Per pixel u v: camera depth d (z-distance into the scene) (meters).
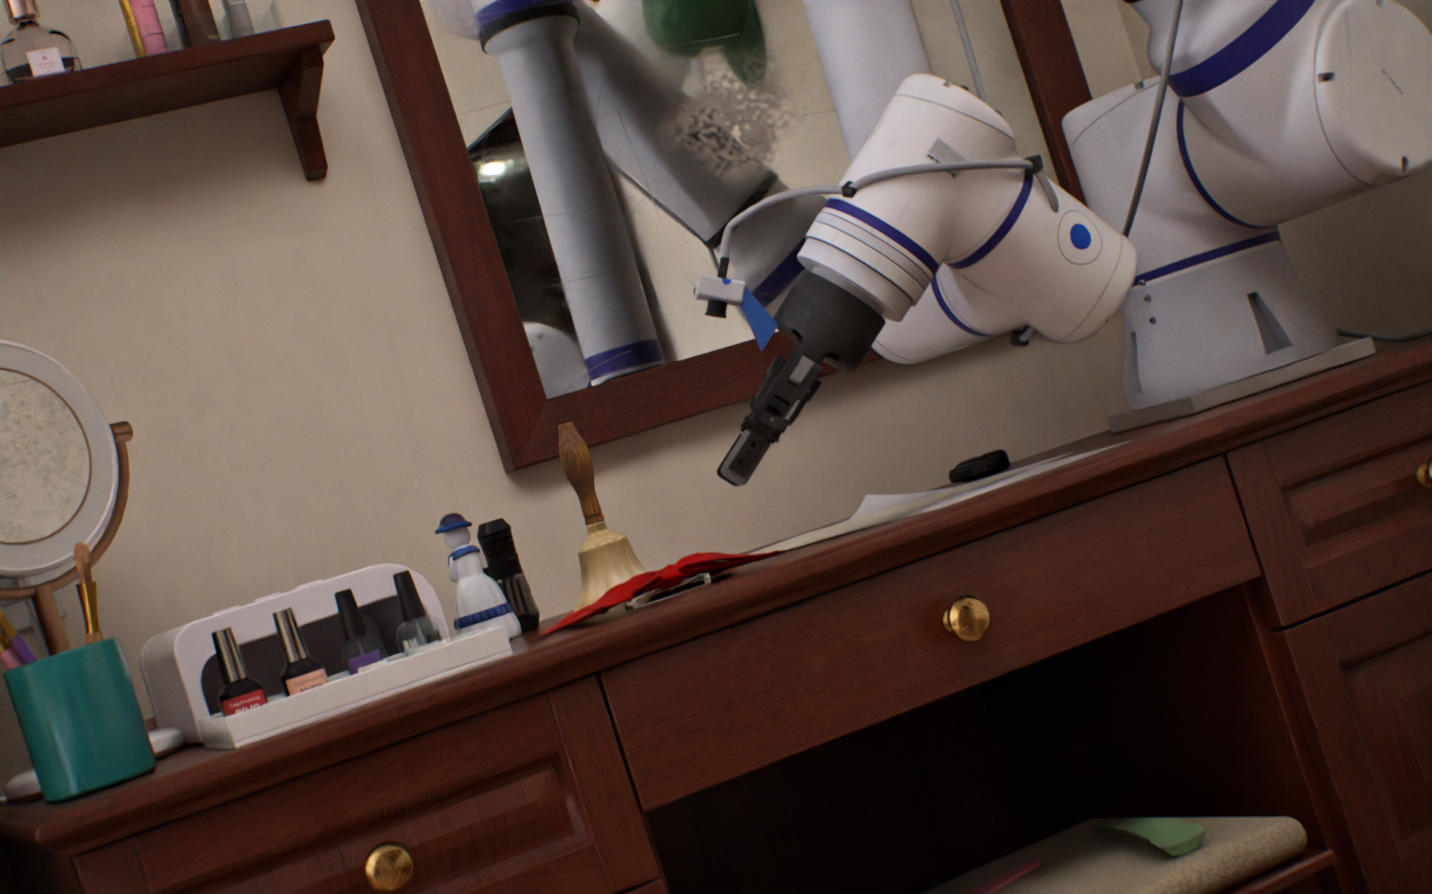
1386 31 1.828
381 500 2.001
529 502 2.054
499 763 1.490
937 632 1.630
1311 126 1.803
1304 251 2.231
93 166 1.945
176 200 1.968
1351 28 1.807
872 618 1.612
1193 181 1.927
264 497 1.961
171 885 1.398
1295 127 1.816
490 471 2.044
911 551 1.621
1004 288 1.689
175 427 1.940
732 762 1.554
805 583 1.580
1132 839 1.793
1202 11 1.804
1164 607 1.708
